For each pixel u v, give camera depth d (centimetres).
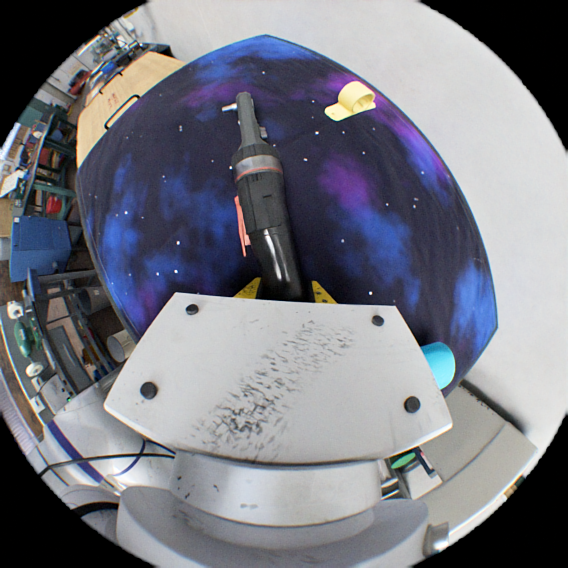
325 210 14.7
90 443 9.4
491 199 10.3
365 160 14.0
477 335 16.1
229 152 14.0
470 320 15.8
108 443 13.2
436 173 13.9
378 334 6.9
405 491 68.9
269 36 10.5
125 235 14.8
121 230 14.7
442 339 16.0
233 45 10.8
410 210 14.5
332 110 13.0
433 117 10.2
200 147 13.9
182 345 5.9
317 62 11.9
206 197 14.5
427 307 15.6
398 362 5.6
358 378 5.2
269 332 6.9
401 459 100.6
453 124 8.5
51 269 62.9
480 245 14.7
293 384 5.1
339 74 12.3
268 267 12.4
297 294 12.8
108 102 18.0
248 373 5.3
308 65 12.1
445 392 17.1
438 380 11.0
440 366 11.4
